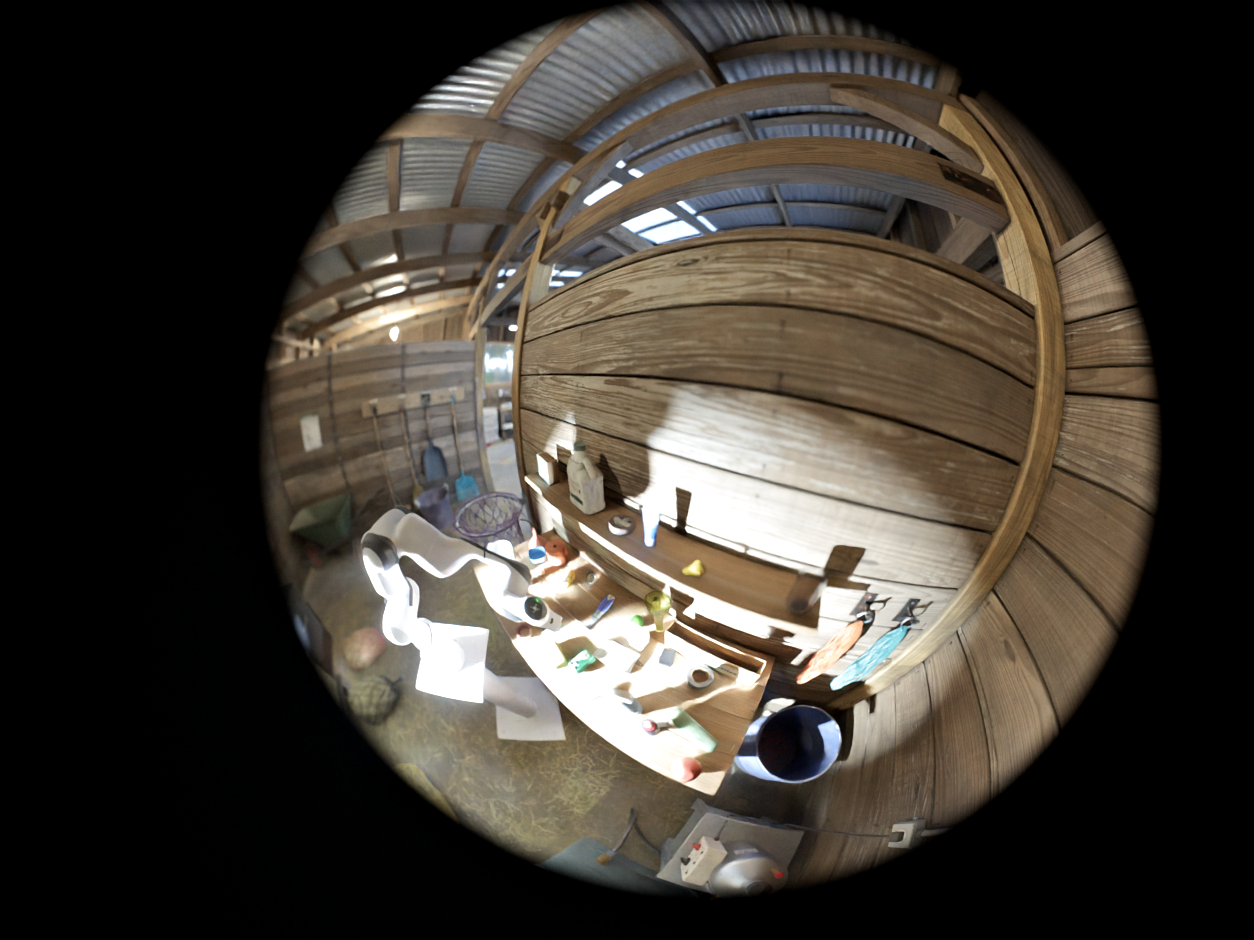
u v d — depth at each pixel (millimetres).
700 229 2094
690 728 296
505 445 4301
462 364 1682
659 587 761
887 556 398
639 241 1362
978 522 267
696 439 562
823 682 534
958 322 233
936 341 284
